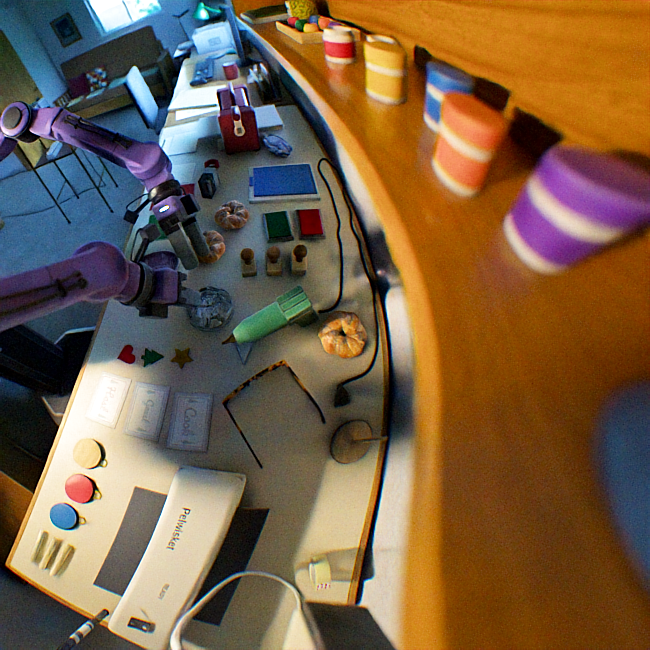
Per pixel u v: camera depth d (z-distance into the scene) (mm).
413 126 92
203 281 561
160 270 383
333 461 206
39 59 3993
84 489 336
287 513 180
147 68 3698
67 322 1605
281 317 335
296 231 526
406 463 97
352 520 103
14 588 243
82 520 291
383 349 274
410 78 115
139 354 508
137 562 185
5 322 233
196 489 237
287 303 338
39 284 273
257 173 682
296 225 536
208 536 173
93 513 299
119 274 333
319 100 160
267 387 355
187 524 199
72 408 477
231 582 106
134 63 3631
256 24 413
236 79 1268
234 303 492
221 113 737
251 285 500
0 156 638
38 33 3906
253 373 383
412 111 98
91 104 3878
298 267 450
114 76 3872
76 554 231
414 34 100
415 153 83
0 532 439
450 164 54
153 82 3329
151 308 382
